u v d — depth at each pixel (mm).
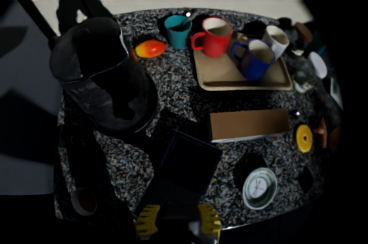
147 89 331
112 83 224
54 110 436
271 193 292
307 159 310
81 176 366
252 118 308
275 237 864
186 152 350
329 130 317
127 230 319
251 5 347
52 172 400
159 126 384
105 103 252
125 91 256
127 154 372
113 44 299
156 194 281
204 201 324
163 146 370
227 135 307
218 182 333
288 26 359
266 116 305
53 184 394
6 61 233
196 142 336
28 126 322
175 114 389
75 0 338
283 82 380
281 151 331
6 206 636
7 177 228
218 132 311
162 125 384
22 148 293
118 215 331
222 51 387
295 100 364
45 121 392
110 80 218
